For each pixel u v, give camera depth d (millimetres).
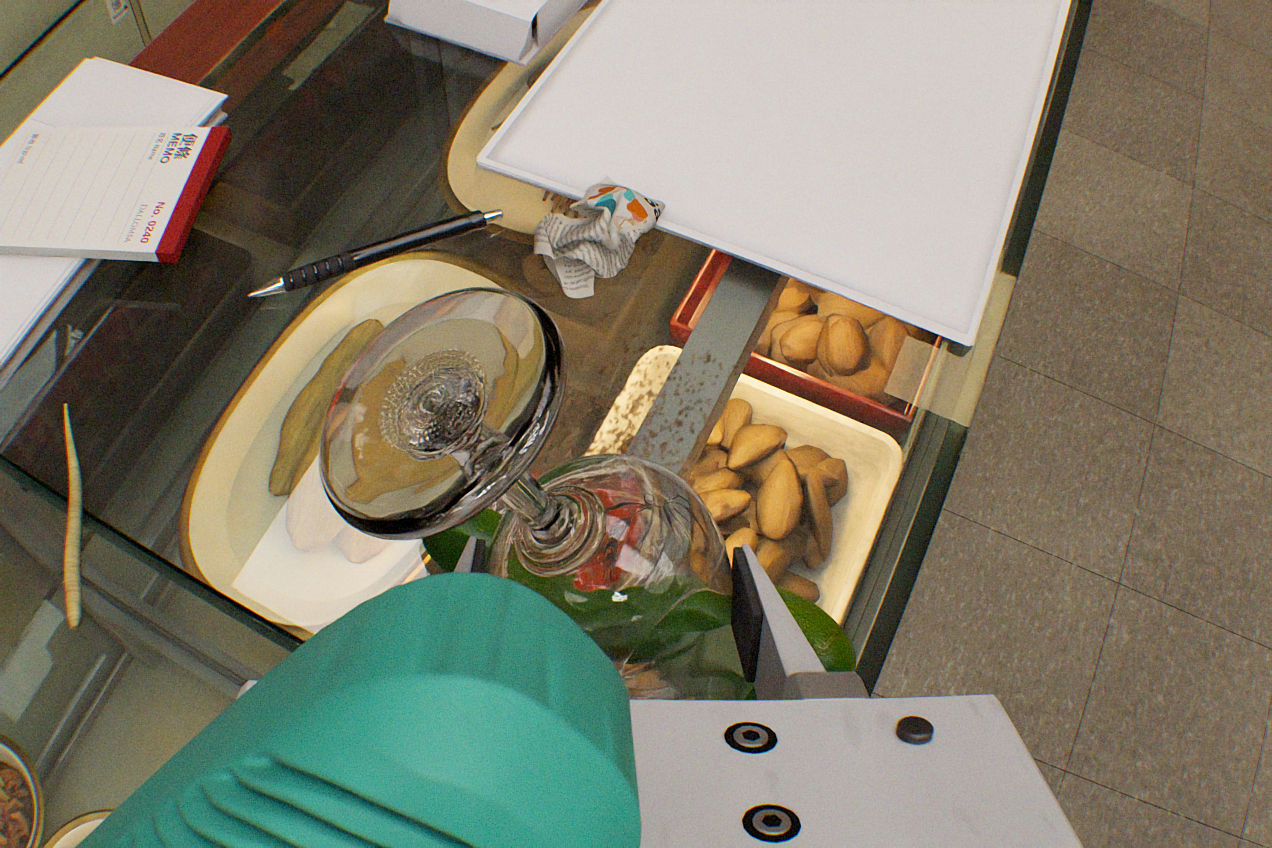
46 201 562
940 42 673
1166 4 2277
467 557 239
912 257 574
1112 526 1556
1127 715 1399
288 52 726
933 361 749
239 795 71
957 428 1641
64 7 1613
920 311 555
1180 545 1539
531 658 74
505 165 602
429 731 67
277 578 685
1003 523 1557
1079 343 1733
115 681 839
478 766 66
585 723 72
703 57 654
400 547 700
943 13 690
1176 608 1484
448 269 796
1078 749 1375
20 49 1559
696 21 673
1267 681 1418
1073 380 1694
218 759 75
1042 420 1652
